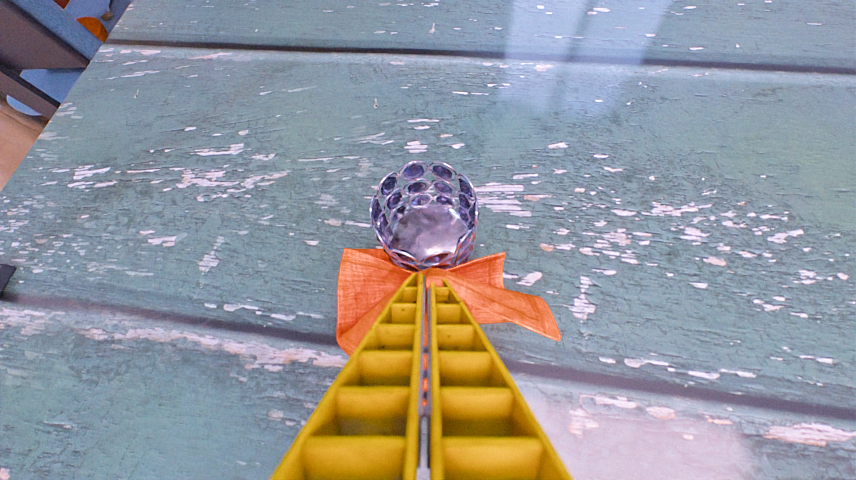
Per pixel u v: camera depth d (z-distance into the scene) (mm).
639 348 229
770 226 254
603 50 332
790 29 326
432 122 313
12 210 308
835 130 281
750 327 229
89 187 312
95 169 319
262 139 319
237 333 251
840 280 236
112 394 241
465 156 296
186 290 267
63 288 275
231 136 323
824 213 255
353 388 76
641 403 216
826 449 200
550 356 230
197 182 305
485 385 92
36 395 244
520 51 339
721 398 214
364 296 250
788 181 267
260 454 220
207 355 247
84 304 268
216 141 322
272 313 255
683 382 219
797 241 248
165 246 283
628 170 280
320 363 239
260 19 385
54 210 305
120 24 400
